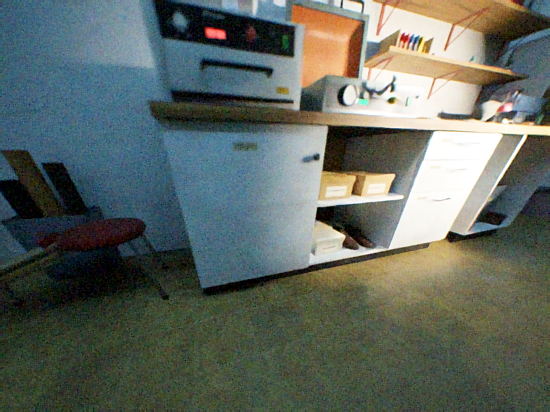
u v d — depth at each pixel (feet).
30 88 2.823
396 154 3.527
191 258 4.432
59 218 3.172
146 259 4.392
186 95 2.011
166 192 4.093
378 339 2.528
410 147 3.272
